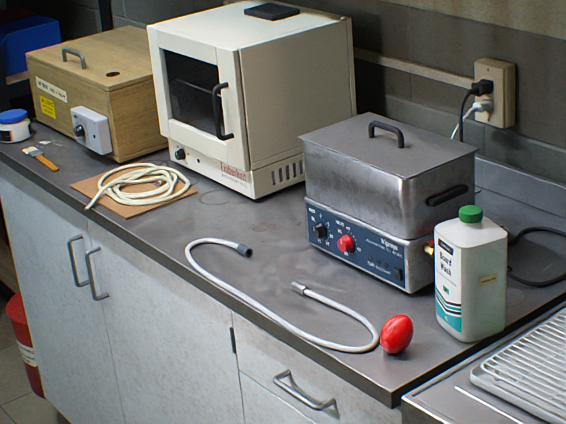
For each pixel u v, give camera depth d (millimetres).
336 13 2162
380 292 1608
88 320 2277
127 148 2185
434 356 1430
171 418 2068
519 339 1399
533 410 1275
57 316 2448
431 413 1301
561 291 1564
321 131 1698
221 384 1822
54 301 2430
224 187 2041
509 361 1352
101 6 2960
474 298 1421
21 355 2930
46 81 2375
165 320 1930
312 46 1927
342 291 1621
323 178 1662
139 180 2075
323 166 1652
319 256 1737
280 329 1544
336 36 1958
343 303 1586
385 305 1570
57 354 2548
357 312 1558
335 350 1465
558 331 1412
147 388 2120
